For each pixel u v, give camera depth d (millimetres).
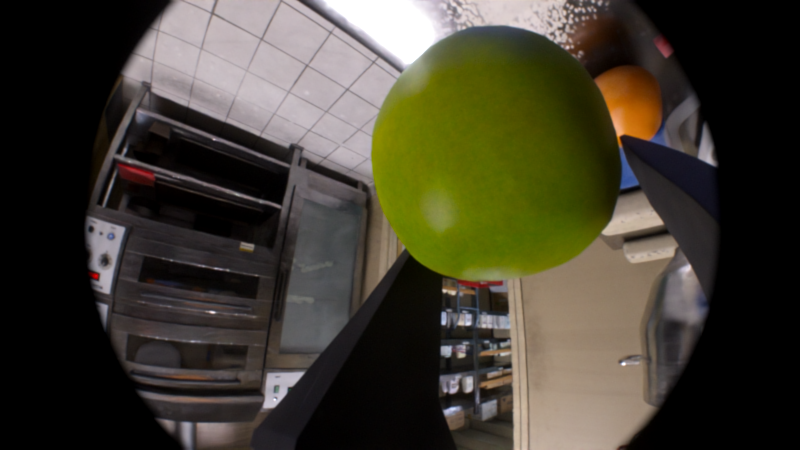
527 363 1041
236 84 1312
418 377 82
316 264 2144
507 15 177
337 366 66
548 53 53
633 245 616
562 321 991
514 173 50
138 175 1263
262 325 1400
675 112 239
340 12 181
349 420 63
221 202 1582
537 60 51
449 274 71
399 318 82
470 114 52
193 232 1292
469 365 3587
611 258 924
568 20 175
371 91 1361
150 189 1434
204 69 1210
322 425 58
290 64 1208
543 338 1025
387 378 74
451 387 2844
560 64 52
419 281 93
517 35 55
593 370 864
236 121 1581
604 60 201
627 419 730
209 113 1508
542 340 1026
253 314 1350
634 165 64
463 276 69
